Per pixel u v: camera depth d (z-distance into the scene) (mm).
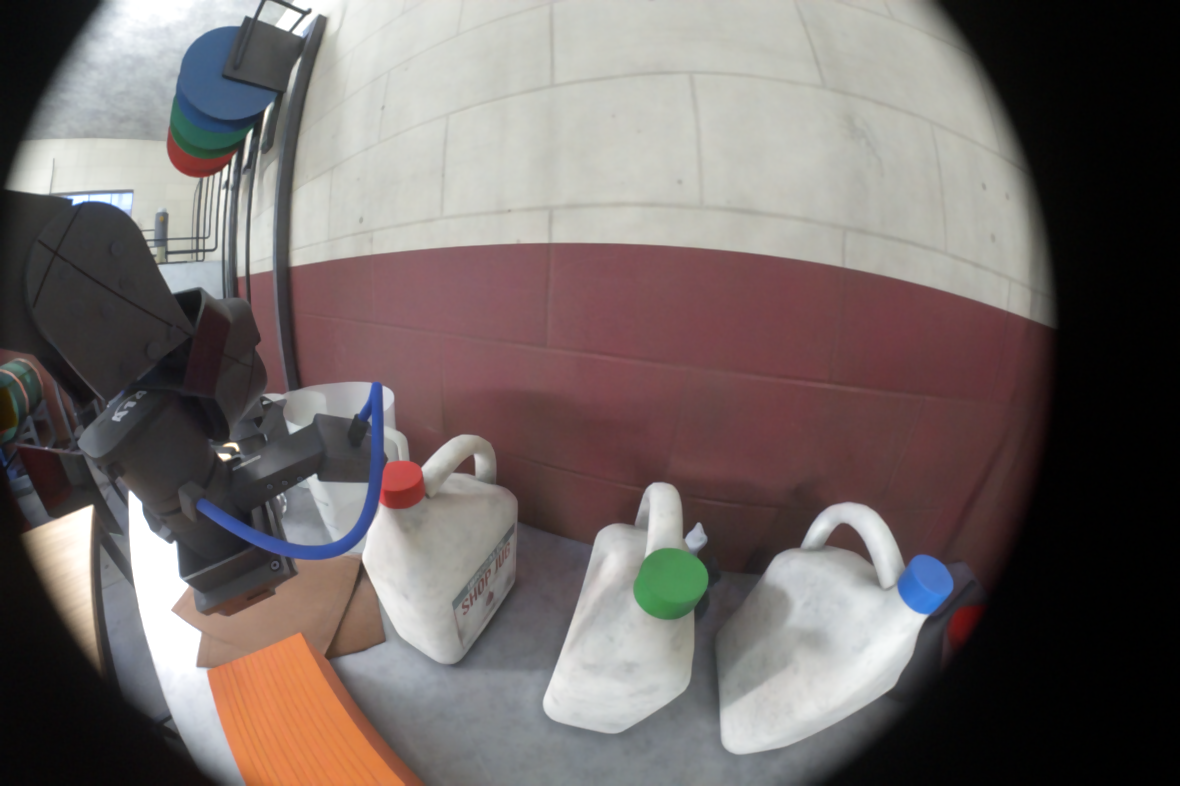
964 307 120
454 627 213
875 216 192
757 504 319
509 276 441
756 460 317
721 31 223
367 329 622
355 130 558
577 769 97
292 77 721
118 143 898
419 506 215
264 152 733
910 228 163
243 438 346
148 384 75
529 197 405
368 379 653
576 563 405
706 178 296
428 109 456
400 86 478
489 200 434
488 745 128
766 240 276
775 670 101
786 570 167
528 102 375
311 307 742
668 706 153
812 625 100
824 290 249
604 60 311
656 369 368
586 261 386
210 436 112
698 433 352
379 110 513
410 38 446
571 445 442
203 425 108
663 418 372
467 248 466
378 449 131
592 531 452
